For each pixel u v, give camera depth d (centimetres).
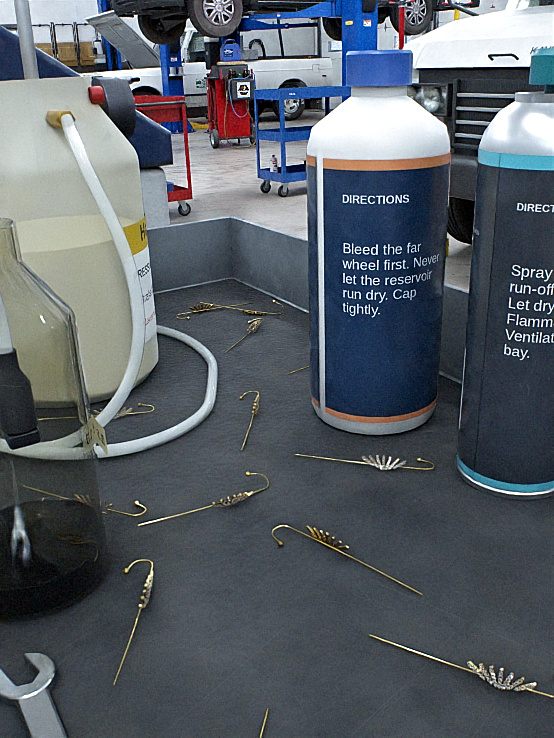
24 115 44.8
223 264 80.4
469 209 384.3
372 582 32.8
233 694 27.1
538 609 30.7
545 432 36.8
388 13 1076.3
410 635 29.6
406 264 41.1
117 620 31.0
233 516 38.1
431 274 42.3
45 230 45.6
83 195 45.9
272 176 593.6
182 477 41.9
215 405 50.8
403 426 45.4
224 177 715.1
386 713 26.0
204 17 871.0
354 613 31.0
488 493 39.1
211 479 41.6
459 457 40.8
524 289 34.0
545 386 35.7
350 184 39.6
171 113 498.4
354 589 32.4
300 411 49.4
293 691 27.1
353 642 29.4
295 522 37.4
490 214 34.1
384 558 34.4
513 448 37.4
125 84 53.0
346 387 44.7
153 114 491.9
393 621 30.4
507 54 289.1
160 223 110.5
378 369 43.5
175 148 1009.6
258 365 57.3
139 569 34.2
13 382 25.8
